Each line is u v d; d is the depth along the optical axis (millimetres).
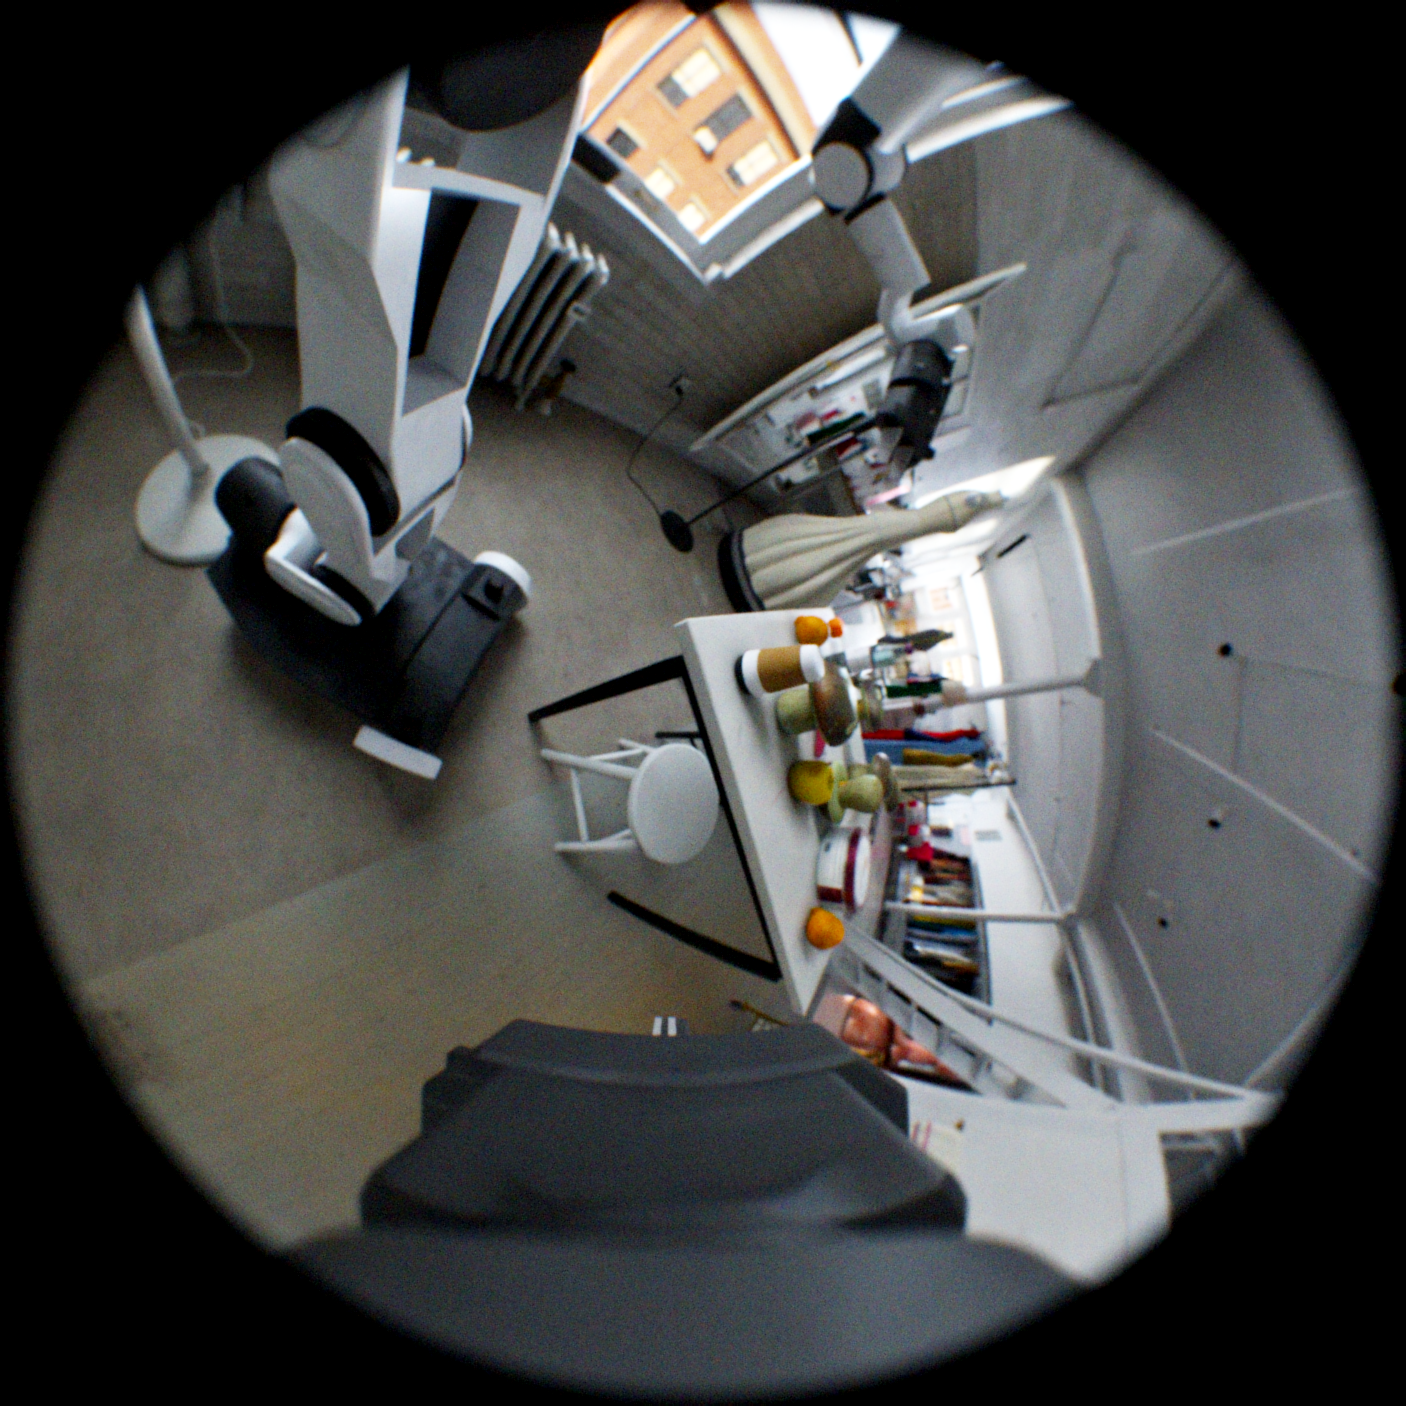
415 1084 325
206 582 214
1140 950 1285
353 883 421
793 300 730
